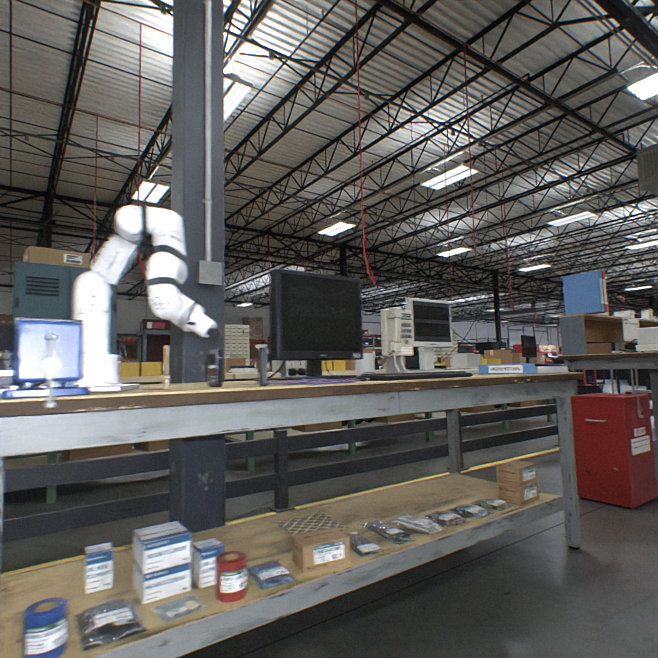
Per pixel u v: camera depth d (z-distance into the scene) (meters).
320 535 1.376
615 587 1.610
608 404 2.557
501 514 1.759
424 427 3.315
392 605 1.524
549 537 2.088
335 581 1.275
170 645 1.012
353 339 1.727
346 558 1.346
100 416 0.931
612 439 2.534
